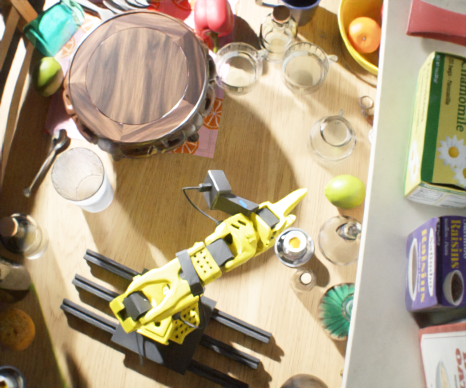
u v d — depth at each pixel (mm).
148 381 1202
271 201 1270
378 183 682
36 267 1242
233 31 1336
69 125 1296
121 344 1190
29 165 1281
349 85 1316
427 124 623
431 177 613
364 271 665
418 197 657
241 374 1206
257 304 1232
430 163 616
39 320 1223
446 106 627
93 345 1215
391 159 687
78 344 1215
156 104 1163
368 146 1292
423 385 642
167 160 1284
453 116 625
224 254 995
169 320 1128
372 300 659
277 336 1220
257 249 1050
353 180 1218
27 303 1229
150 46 1184
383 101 700
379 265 666
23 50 1377
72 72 1174
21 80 1393
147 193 1271
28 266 1242
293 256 1232
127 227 1258
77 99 1164
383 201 679
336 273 1243
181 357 1186
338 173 1281
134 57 1180
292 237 1222
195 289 983
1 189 1272
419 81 682
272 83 1316
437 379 597
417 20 704
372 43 1229
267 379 1204
